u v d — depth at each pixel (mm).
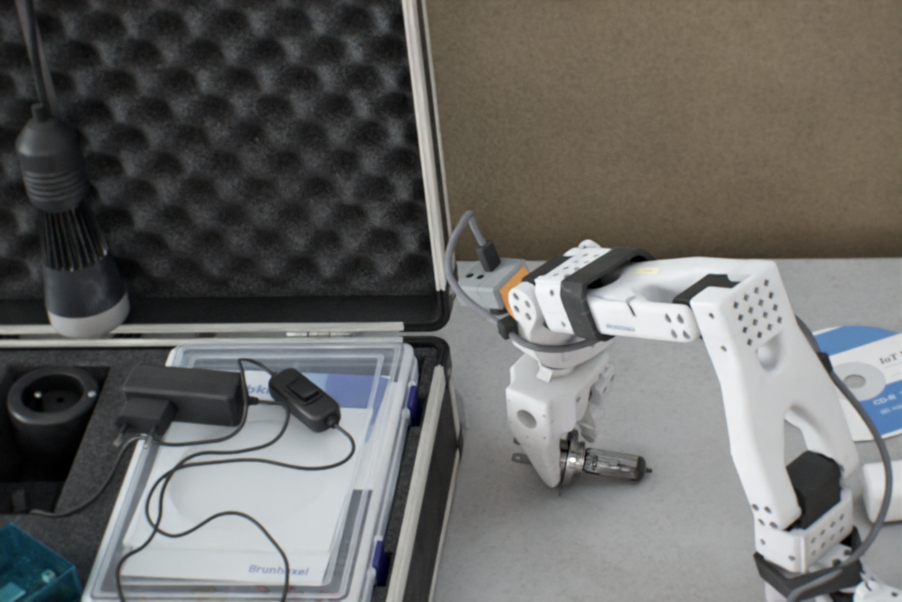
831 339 1550
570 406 1370
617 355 1563
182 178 1456
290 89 1409
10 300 1519
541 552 1417
